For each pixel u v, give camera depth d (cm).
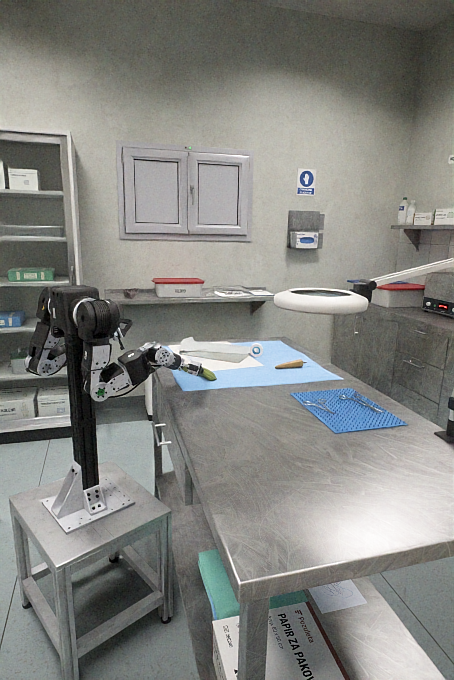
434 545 76.1
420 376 282.2
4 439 291.9
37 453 281.7
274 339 218.3
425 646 155.0
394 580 184.3
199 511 191.0
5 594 173.2
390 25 337.5
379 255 385.4
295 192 350.5
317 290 104.2
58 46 283.2
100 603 169.9
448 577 186.5
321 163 350.6
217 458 102.8
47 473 259.0
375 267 387.2
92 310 120.8
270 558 71.7
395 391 307.6
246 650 73.4
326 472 97.8
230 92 318.8
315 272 372.3
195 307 350.7
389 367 312.8
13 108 284.6
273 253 357.8
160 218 325.3
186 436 113.5
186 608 141.8
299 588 69.9
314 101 337.1
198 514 189.0
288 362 171.6
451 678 144.0
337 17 326.6
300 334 382.8
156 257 332.7
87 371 126.1
